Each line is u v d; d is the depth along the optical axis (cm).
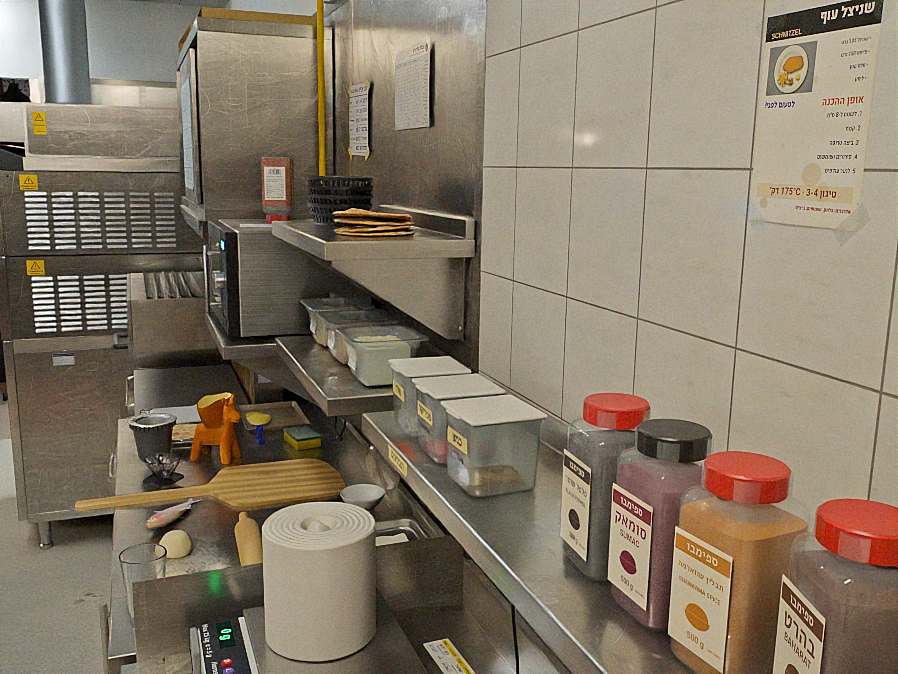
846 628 58.5
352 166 253.1
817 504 84.7
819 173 81.9
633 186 112.6
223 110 259.7
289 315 222.9
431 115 185.6
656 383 110.0
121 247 378.5
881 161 75.3
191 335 309.4
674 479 81.2
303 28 263.6
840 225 79.9
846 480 81.0
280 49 262.3
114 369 388.0
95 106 365.3
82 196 369.5
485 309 162.7
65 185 366.3
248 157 265.0
